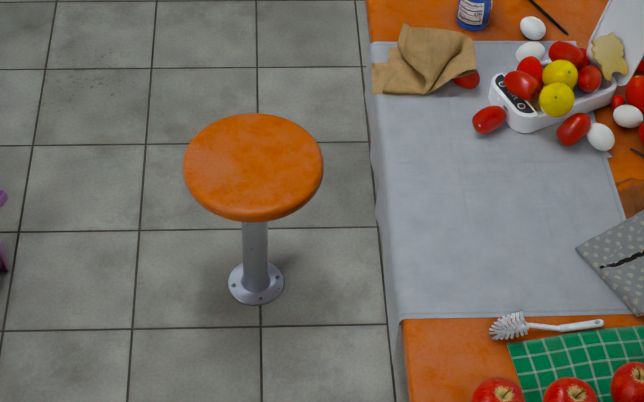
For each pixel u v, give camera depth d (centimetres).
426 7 227.1
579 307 180.1
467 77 208.7
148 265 275.5
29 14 334.2
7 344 259.3
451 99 210.0
